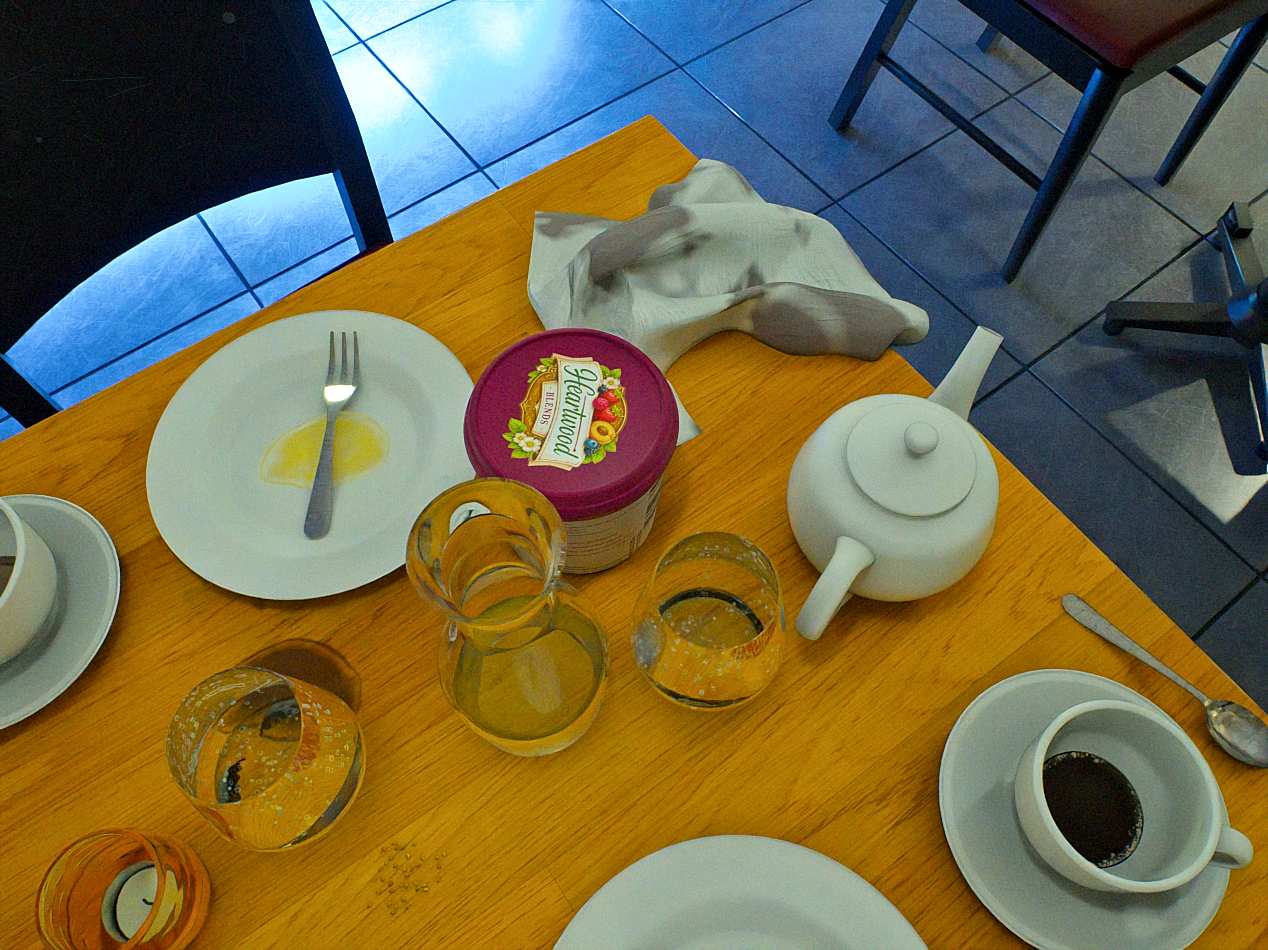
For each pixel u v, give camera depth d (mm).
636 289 618
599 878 493
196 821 507
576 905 487
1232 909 484
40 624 520
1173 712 533
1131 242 1680
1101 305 1613
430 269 689
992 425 1500
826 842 501
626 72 1897
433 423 606
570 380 507
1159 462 1467
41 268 902
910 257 1665
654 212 632
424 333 635
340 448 607
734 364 648
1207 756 521
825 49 1928
